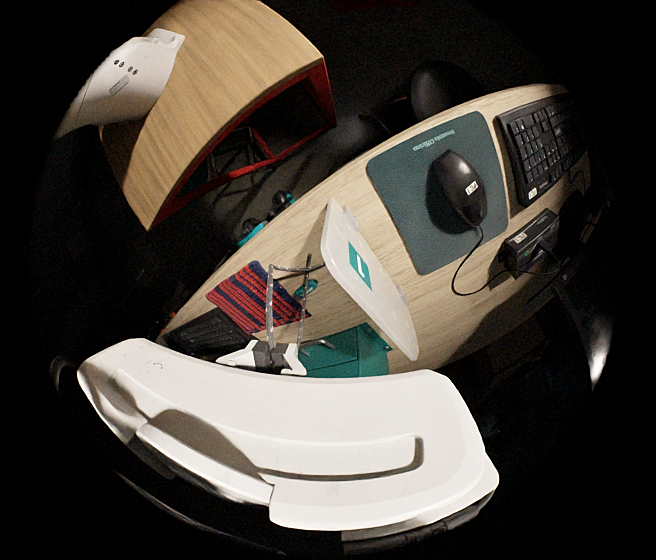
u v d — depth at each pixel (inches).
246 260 11.35
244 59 4.14
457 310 12.92
